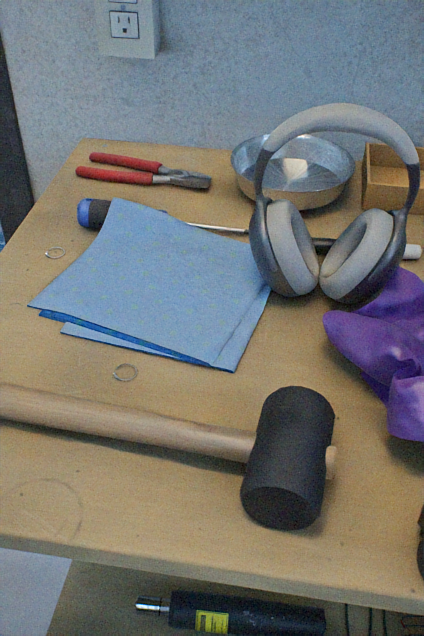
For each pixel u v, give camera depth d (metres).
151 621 0.914
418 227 0.717
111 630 0.903
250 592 0.948
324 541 0.421
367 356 0.497
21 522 0.428
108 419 0.460
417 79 0.779
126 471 0.461
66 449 0.475
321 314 0.599
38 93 0.870
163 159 0.833
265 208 0.561
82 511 0.436
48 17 0.799
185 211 0.735
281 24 0.761
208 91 0.830
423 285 0.586
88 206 0.682
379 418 0.503
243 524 0.430
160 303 0.593
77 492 0.447
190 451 0.453
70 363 0.544
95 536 0.421
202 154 0.845
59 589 1.199
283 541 0.421
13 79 0.862
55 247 0.672
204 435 0.445
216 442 0.442
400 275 0.583
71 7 0.786
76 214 0.726
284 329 0.582
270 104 0.829
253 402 0.513
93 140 0.872
